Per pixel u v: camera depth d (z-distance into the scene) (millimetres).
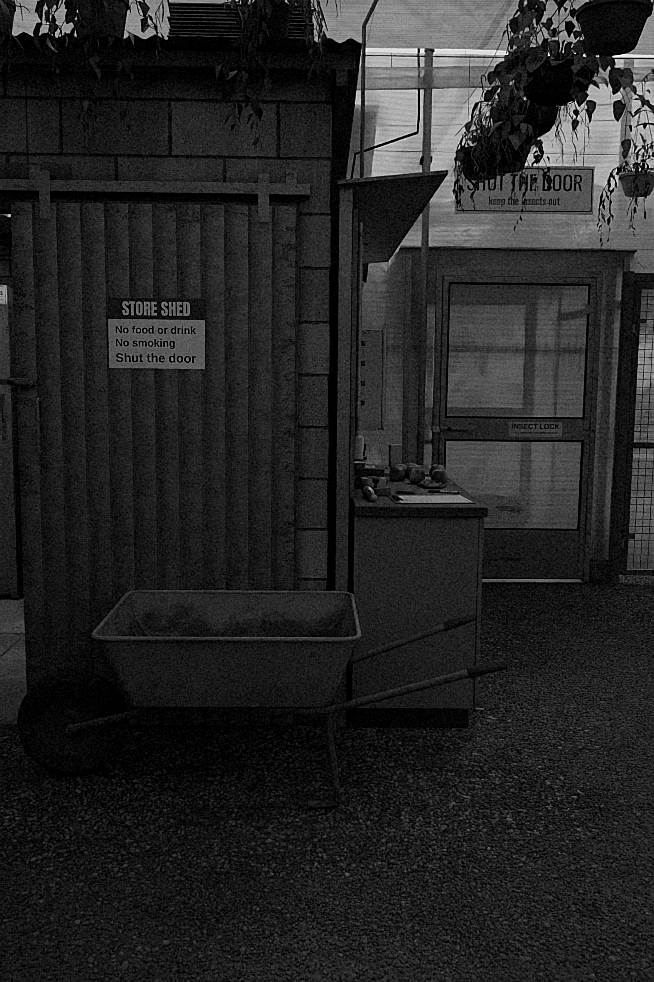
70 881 2559
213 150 3411
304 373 3523
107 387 3472
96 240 3395
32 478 3502
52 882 2557
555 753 3468
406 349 6164
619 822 2936
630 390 6177
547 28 3017
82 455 3499
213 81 3379
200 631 3438
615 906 2467
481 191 5939
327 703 2991
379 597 3622
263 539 3552
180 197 3430
